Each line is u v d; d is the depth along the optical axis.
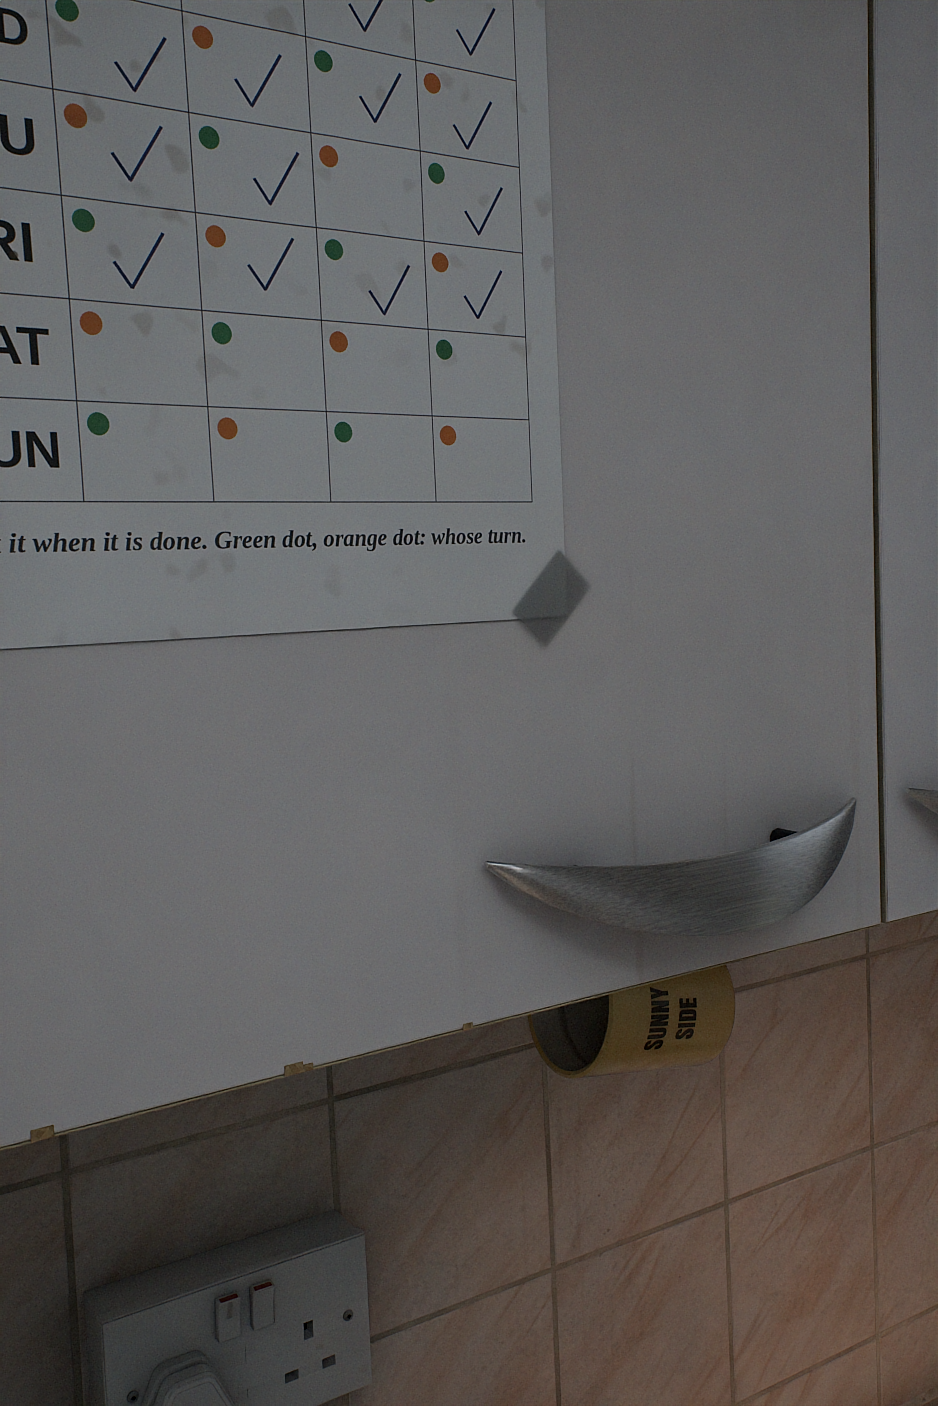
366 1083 0.758
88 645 0.348
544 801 0.431
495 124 0.407
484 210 0.407
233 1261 0.697
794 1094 0.948
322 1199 0.746
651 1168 0.878
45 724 0.343
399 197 0.390
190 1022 0.369
